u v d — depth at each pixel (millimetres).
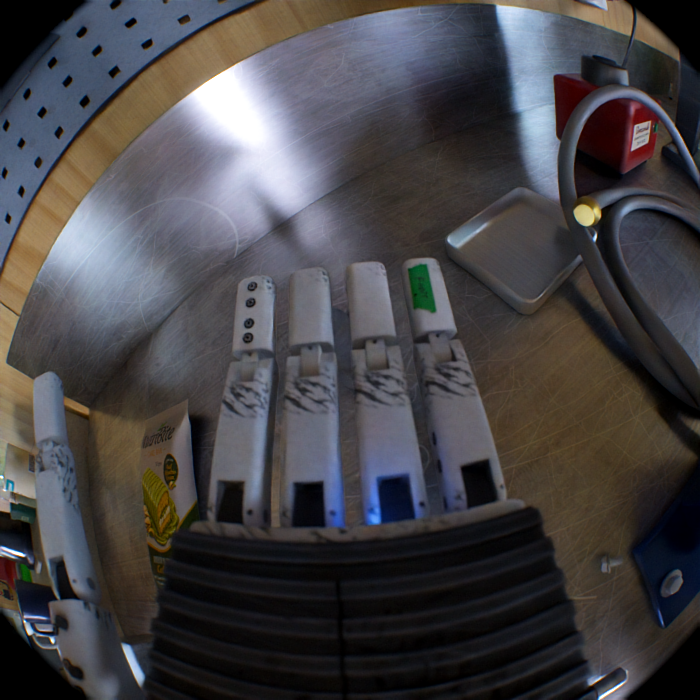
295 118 216
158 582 136
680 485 71
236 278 289
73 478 54
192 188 224
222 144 205
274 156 240
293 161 253
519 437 134
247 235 297
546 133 236
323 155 261
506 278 175
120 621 141
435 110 254
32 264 166
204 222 259
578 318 146
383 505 59
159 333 312
